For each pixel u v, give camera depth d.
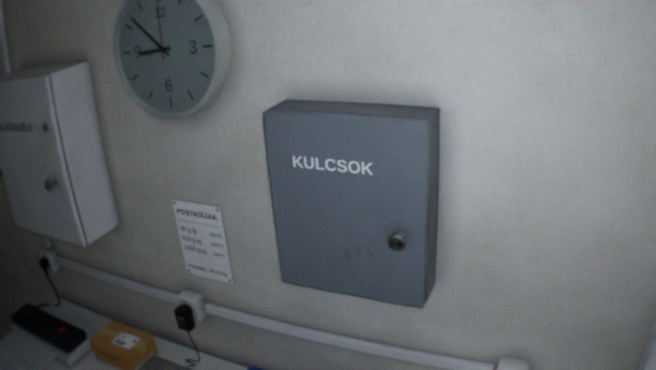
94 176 1.251
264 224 1.145
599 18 0.711
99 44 1.137
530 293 0.956
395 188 0.880
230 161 1.113
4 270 1.866
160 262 1.350
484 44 0.809
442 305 1.047
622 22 0.697
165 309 1.429
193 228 1.238
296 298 1.198
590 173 0.819
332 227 0.963
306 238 0.997
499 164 0.883
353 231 0.948
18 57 1.291
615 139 0.777
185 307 1.306
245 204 1.144
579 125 0.796
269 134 0.936
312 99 0.977
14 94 1.127
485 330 1.030
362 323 1.150
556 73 0.779
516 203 0.898
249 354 1.356
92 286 1.560
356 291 1.002
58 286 1.675
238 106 1.048
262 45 0.971
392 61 0.885
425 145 0.828
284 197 0.979
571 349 0.965
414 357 1.111
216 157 1.124
